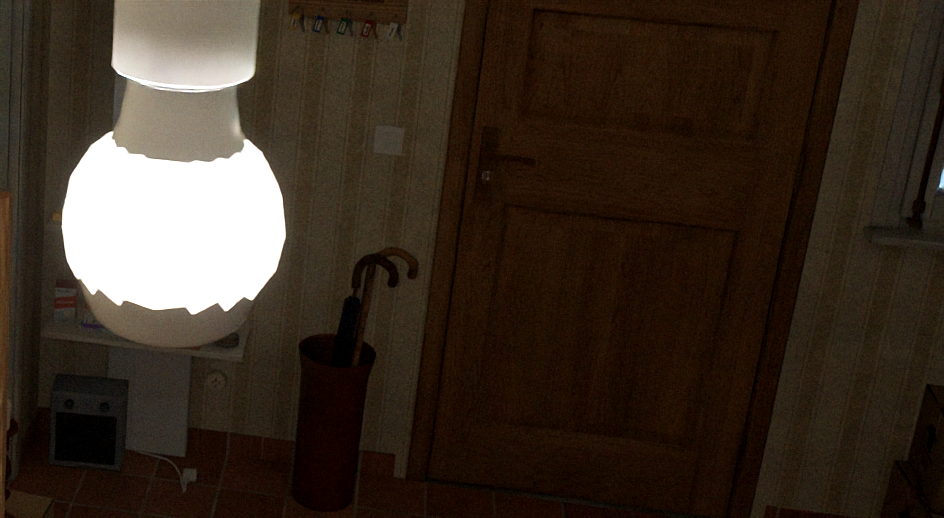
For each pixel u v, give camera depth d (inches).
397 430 181.85
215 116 15.98
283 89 171.10
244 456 186.24
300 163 173.49
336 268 176.73
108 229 15.95
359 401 171.95
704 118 164.22
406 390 180.00
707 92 163.29
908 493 164.65
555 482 180.32
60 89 175.86
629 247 170.19
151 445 185.78
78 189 16.40
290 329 180.20
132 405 184.69
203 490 178.76
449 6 164.85
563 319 174.24
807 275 167.12
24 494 130.20
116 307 16.35
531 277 173.34
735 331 170.57
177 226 15.71
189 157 15.91
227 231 15.85
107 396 178.36
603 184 168.00
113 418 179.07
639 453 177.25
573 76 165.31
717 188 165.89
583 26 163.53
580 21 163.52
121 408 178.50
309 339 175.70
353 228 174.81
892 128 160.27
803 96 161.17
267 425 184.74
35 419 187.23
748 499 176.11
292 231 176.26
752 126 163.85
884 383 169.40
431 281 174.77
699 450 175.80
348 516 175.06
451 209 171.52
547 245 171.82
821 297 167.61
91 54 173.85
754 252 167.37
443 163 170.49
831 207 164.32
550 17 163.98
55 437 180.68
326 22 166.69
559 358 175.82
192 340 16.47
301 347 174.33
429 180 171.40
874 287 166.22
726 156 164.62
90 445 180.55
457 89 167.08
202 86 15.65
